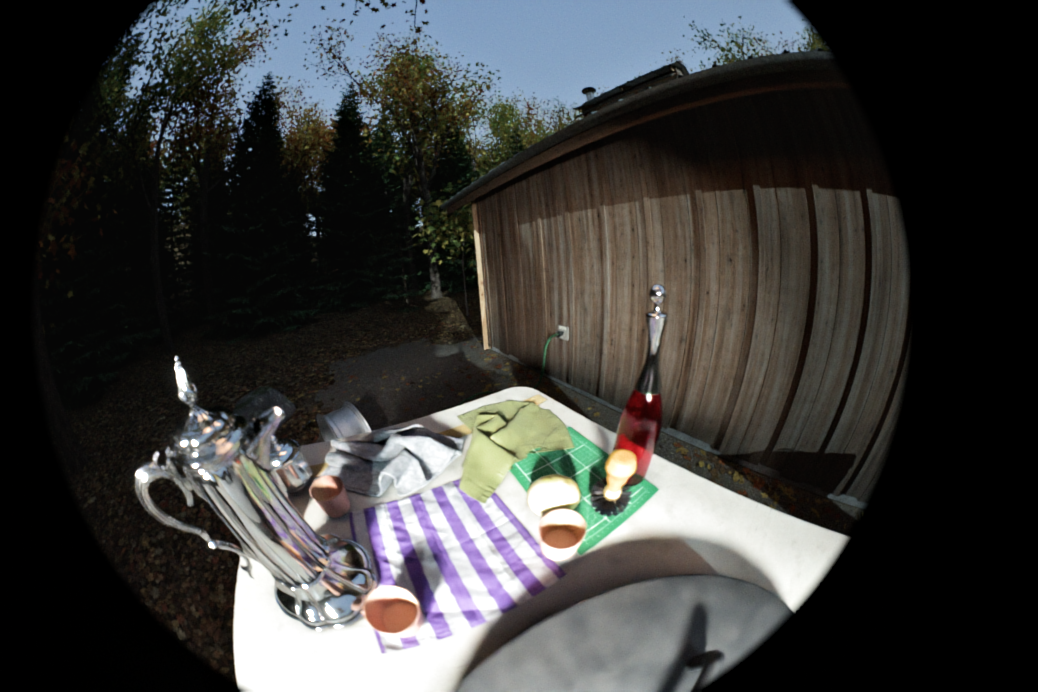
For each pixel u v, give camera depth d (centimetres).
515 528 27.0
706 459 106.4
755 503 14.1
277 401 212.4
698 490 22.9
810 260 48.4
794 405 56.7
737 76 37.2
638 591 10.7
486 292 386.5
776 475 56.9
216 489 9.4
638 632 6.1
